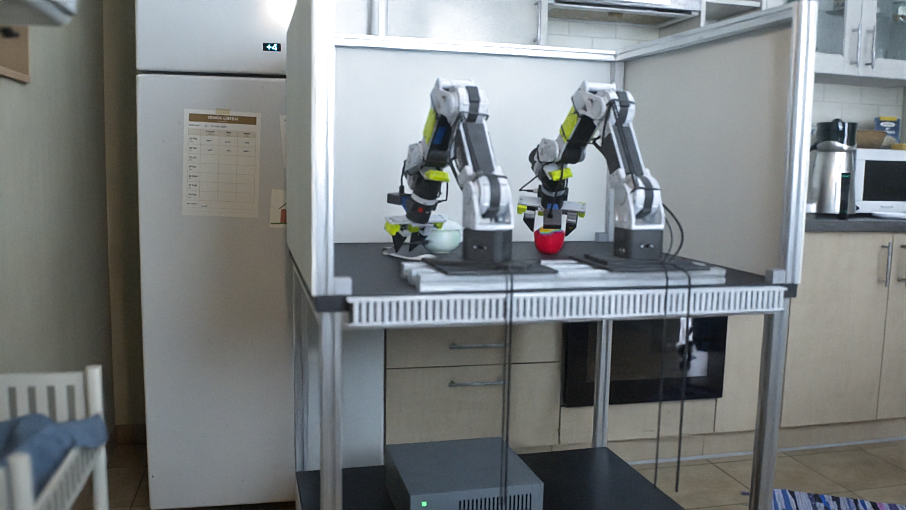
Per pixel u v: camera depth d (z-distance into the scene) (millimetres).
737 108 1730
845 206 2816
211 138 2184
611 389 2651
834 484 2654
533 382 2628
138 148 2146
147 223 2174
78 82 2369
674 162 1994
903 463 2844
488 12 2691
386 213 2153
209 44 2153
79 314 2374
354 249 1980
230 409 2290
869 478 2705
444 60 2142
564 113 2251
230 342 2266
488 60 2174
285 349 2305
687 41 1868
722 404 2808
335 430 1346
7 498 855
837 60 3028
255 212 2237
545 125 2240
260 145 2218
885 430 3076
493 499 1783
